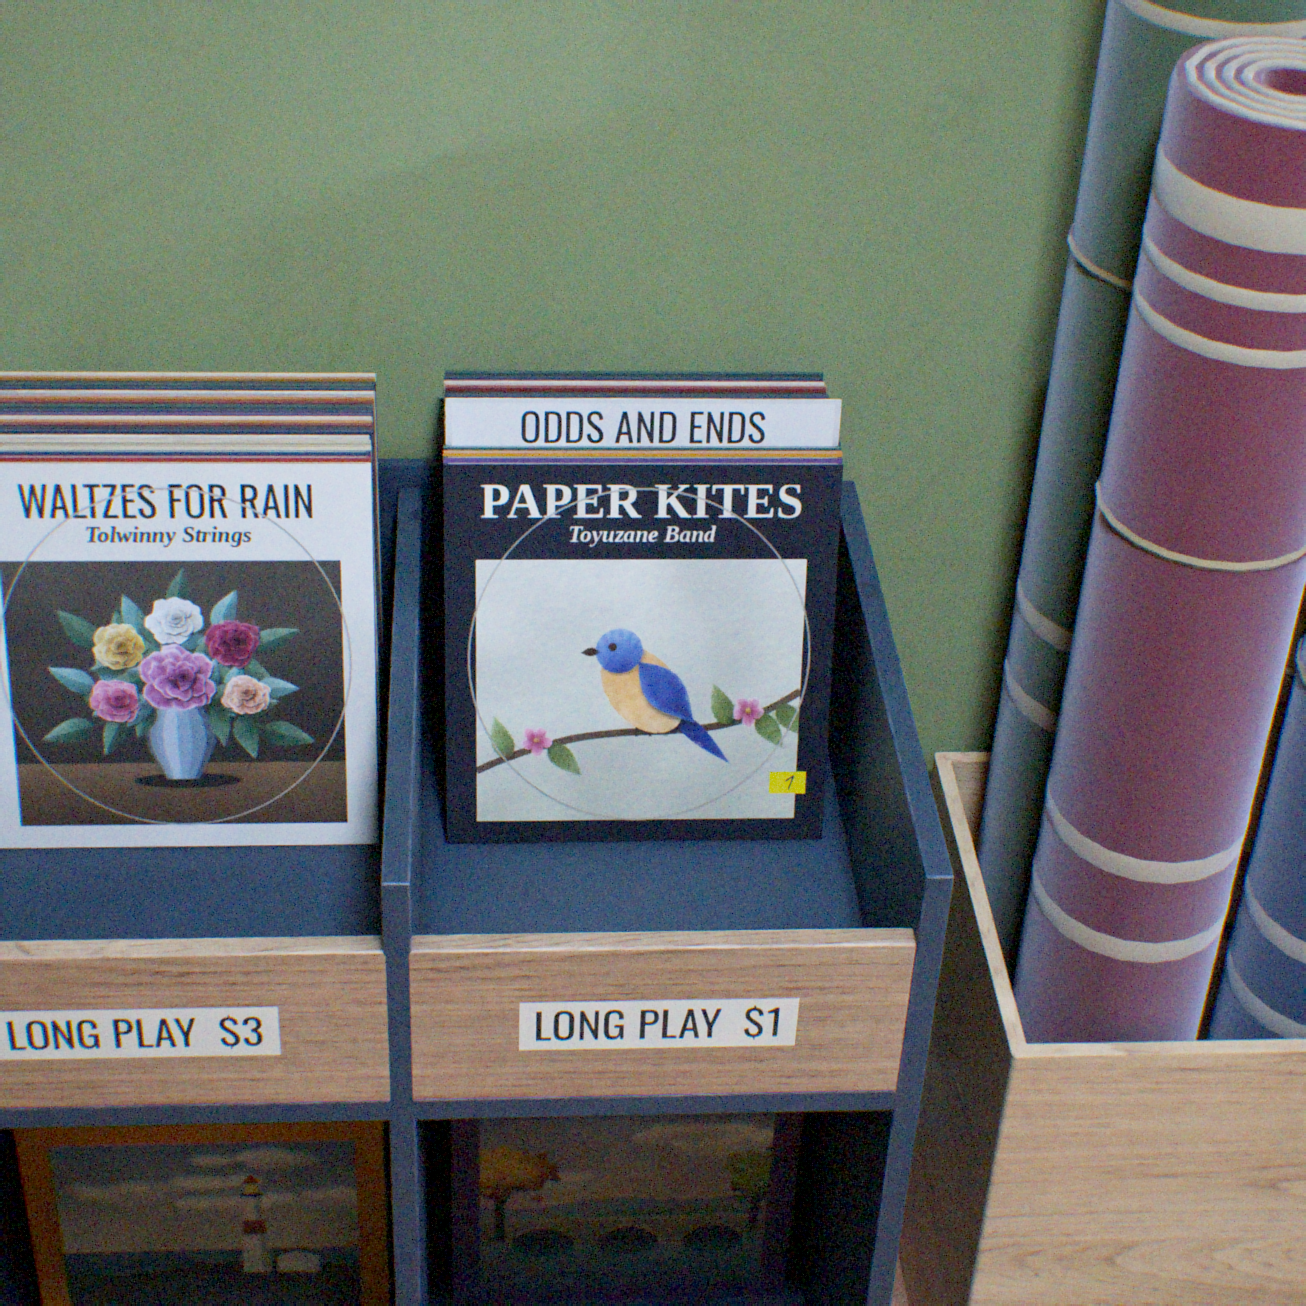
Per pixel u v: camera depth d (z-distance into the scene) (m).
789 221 1.851
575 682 1.836
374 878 1.843
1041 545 1.857
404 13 1.733
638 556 1.801
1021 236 1.872
